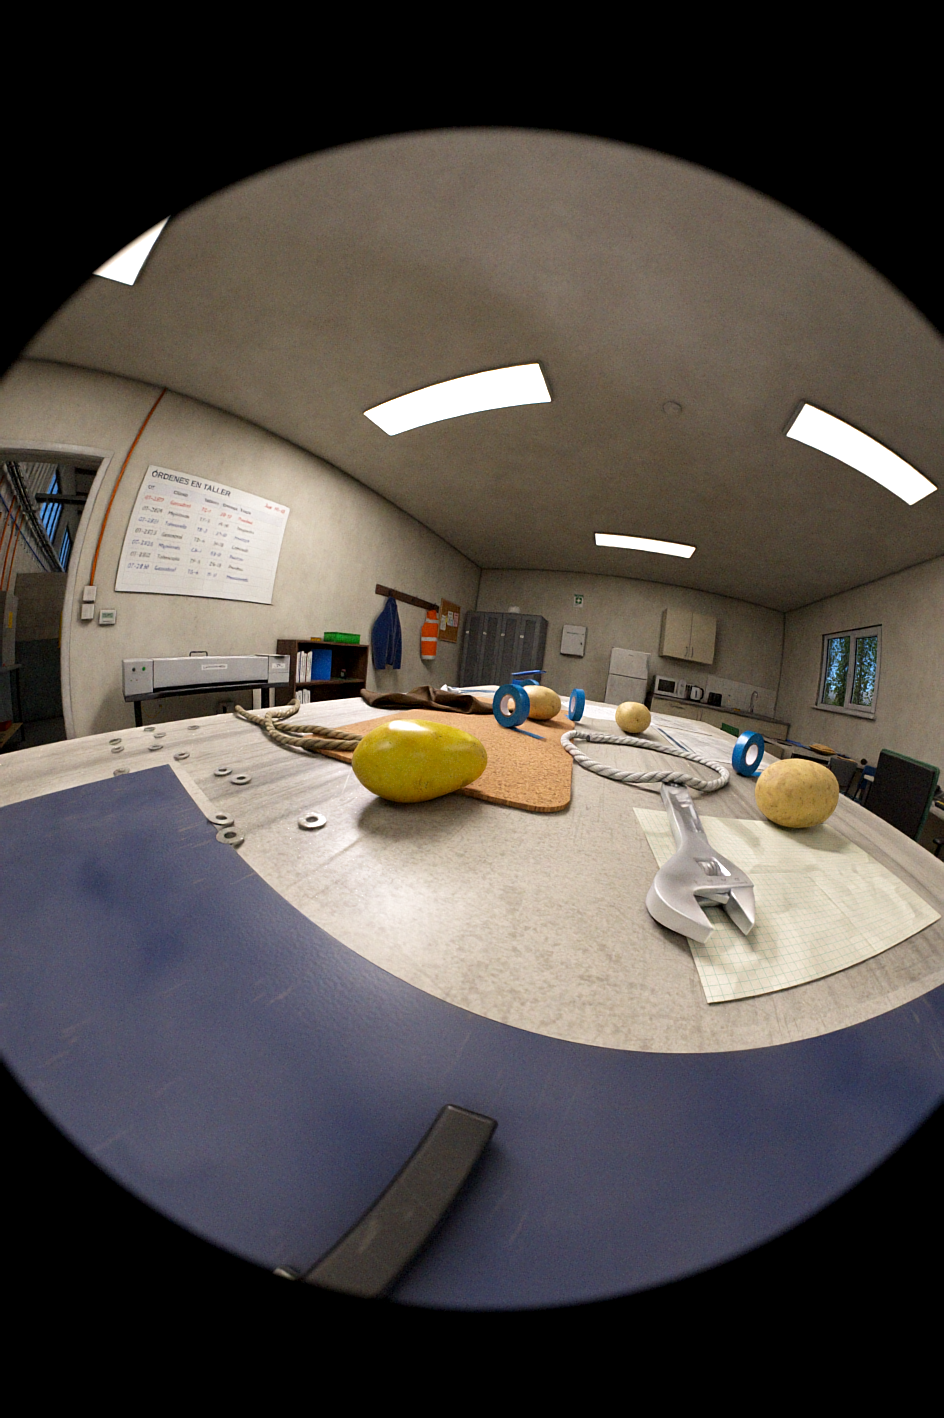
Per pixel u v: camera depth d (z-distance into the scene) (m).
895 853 0.085
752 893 0.088
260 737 0.259
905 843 0.088
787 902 0.089
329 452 1.627
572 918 0.103
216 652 1.489
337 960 0.067
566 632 4.512
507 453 1.743
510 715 0.433
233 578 1.452
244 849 0.106
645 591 4.087
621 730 0.566
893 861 0.078
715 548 2.374
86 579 0.496
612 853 0.153
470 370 0.913
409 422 1.358
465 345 0.722
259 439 1.139
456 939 0.089
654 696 3.738
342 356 0.688
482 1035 0.051
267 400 0.851
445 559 3.915
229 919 0.065
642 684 3.747
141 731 0.190
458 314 0.509
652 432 1.159
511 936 0.093
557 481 2.046
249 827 0.123
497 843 0.157
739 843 0.154
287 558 1.820
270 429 1.149
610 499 2.148
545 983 0.072
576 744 0.408
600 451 1.517
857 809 0.189
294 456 1.471
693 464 1.309
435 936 0.089
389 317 0.483
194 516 1.011
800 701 2.784
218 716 0.300
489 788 0.218
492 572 4.947
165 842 0.082
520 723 0.430
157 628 1.042
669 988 0.064
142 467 0.518
